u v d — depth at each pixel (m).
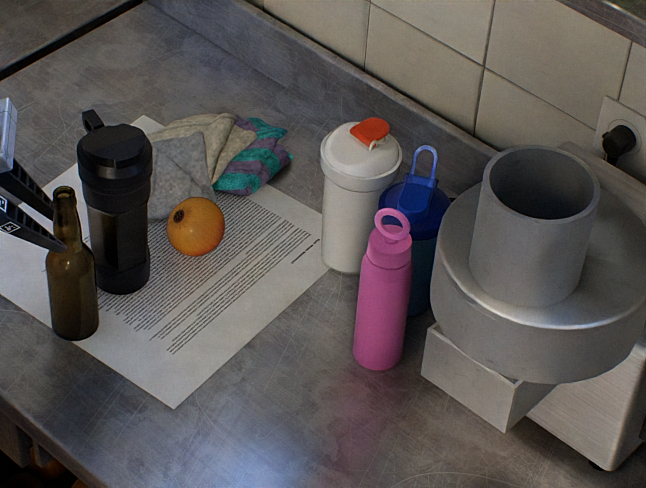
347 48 2.199
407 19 2.078
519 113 2.019
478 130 2.092
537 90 1.974
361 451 1.805
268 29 2.242
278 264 2.019
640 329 1.618
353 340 1.904
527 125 2.020
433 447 1.814
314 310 1.965
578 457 1.813
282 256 2.030
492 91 2.034
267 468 1.780
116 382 1.862
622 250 1.620
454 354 1.632
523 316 1.545
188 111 2.238
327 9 2.186
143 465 1.774
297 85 2.262
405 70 2.135
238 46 2.315
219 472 1.773
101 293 1.966
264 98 2.268
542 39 1.921
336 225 1.946
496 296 1.559
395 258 1.766
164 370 1.878
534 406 1.798
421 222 1.847
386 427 1.833
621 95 1.876
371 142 1.867
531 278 1.525
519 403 1.625
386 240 1.773
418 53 2.098
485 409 1.644
